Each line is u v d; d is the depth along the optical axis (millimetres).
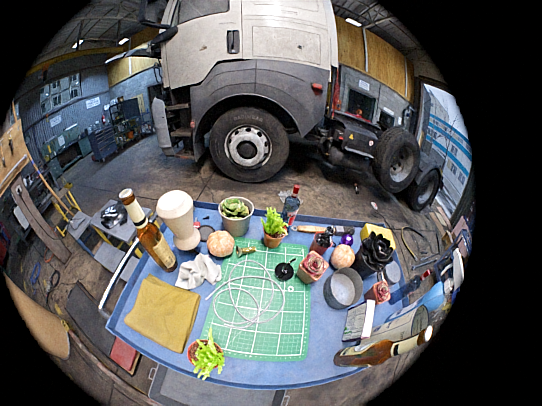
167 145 1887
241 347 194
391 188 1400
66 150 3409
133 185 2136
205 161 2653
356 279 254
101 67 3351
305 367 138
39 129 1564
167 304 255
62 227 1320
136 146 3865
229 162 1940
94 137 2629
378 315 171
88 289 795
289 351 176
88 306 604
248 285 302
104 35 1860
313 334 196
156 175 2340
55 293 547
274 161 1777
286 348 182
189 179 2193
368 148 1329
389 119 4058
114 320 189
